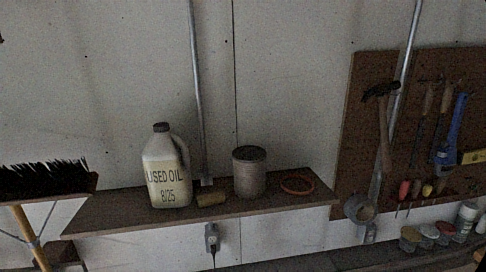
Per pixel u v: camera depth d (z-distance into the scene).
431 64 0.742
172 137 0.612
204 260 0.948
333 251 1.032
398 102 0.768
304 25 0.664
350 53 0.714
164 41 0.628
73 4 0.568
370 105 0.765
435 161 0.844
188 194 0.651
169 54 0.641
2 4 0.545
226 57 0.666
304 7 0.646
